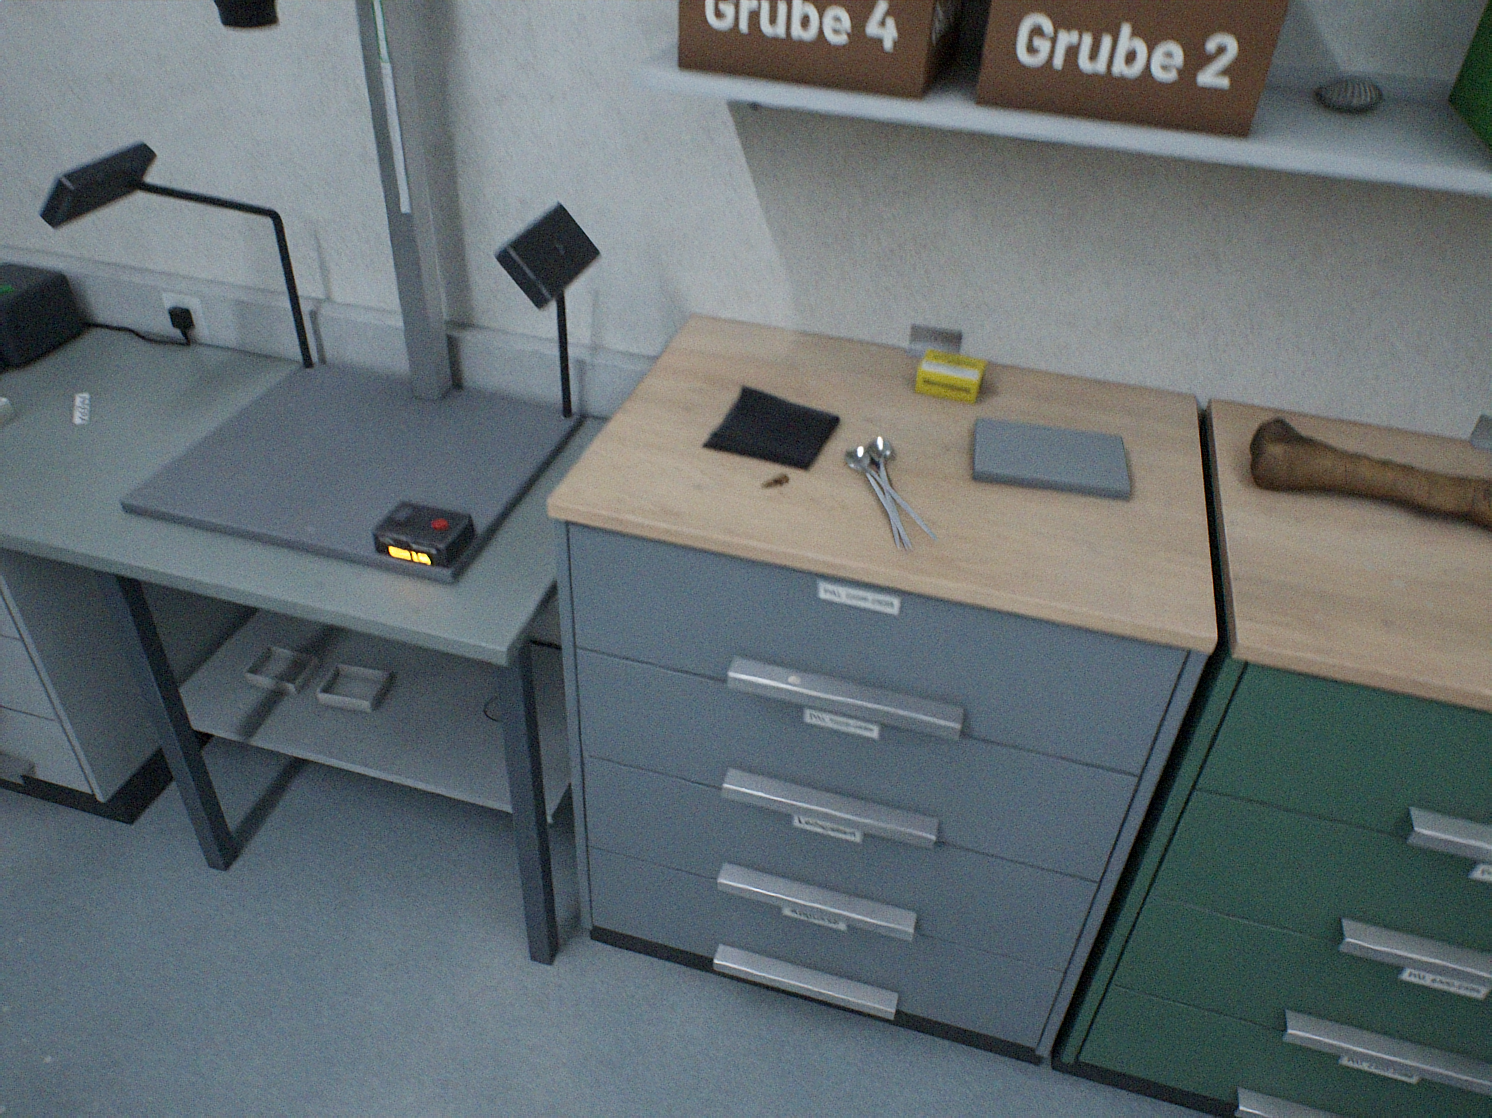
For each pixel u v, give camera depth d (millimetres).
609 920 1890
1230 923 1487
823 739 1498
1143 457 1528
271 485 1694
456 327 1954
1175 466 1512
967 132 1557
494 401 1929
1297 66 1401
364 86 1766
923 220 1645
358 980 1922
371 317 1970
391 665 2262
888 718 1396
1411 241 1482
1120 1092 1823
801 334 1787
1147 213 1553
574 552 1426
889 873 1620
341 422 1850
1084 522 1395
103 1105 1733
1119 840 1461
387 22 1560
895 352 1751
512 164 1773
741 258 1758
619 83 1651
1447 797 1274
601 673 1543
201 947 1959
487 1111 1752
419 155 1706
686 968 1968
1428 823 1280
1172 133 1225
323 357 2034
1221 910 1478
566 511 1380
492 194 1813
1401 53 1365
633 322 1878
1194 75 1197
